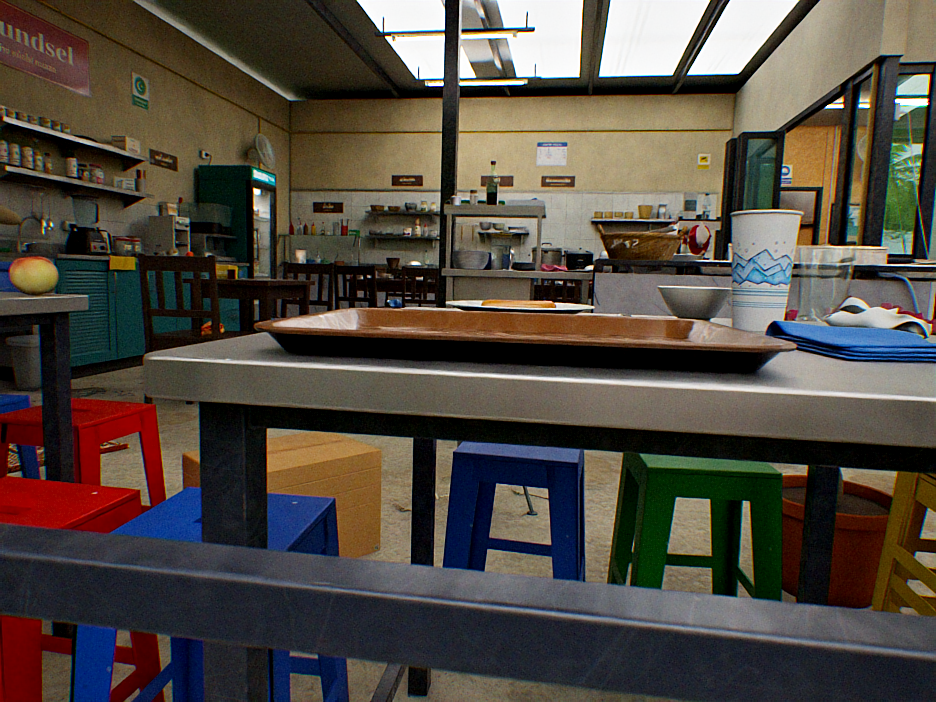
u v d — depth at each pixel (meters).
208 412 0.487
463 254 3.873
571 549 1.287
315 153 9.092
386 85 8.214
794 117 5.904
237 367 0.446
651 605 0.212
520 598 0.214
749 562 1.887
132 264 5.002
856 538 1.573
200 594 0.226
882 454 0.420
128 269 4.955
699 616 0.206
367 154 8.974
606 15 6.089
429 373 0.425
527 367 0.448
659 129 8.308
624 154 8.429
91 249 4.897
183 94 6.620
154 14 6.113
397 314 0.739
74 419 1.514
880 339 0.648
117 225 5.740
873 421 0.383
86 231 4.896
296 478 1.681
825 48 5.238
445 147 4.401
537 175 8.634
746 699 0.199
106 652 0.822
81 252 4.885
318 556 0.241
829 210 8.094
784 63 6.266
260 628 0.223
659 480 1.262
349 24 6.490
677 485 1.260
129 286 5.014
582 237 8.616
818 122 7.870
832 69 5.073
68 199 5.168
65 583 0.234
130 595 0.230
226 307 6.452
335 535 1.037
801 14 5.941
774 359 0.538
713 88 8.279
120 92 5.706
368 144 8.958
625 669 0.204
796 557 1.659
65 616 0.236
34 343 4.030
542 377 0.413
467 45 6.986
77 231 4.924
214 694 0.512
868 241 4.445
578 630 0.205
